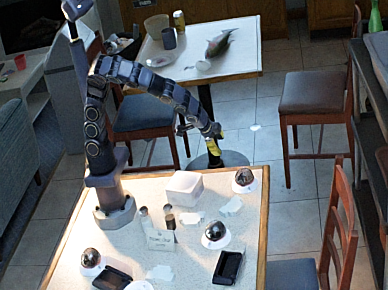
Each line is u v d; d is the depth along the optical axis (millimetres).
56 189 3658
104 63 1548
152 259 1729
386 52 2170
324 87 2991
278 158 3427
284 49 4749
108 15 5491
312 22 4662
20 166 3358
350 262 1476
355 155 2674
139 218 1915
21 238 3281
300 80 3107
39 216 3438
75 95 3738
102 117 1758
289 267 1958
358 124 2567
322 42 4724
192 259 1692
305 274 1912
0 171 3113
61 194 3595
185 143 3584
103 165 1809
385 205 2062
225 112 4040
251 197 1883
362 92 3881
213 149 1721
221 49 2878
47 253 3116
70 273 1746
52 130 4390
